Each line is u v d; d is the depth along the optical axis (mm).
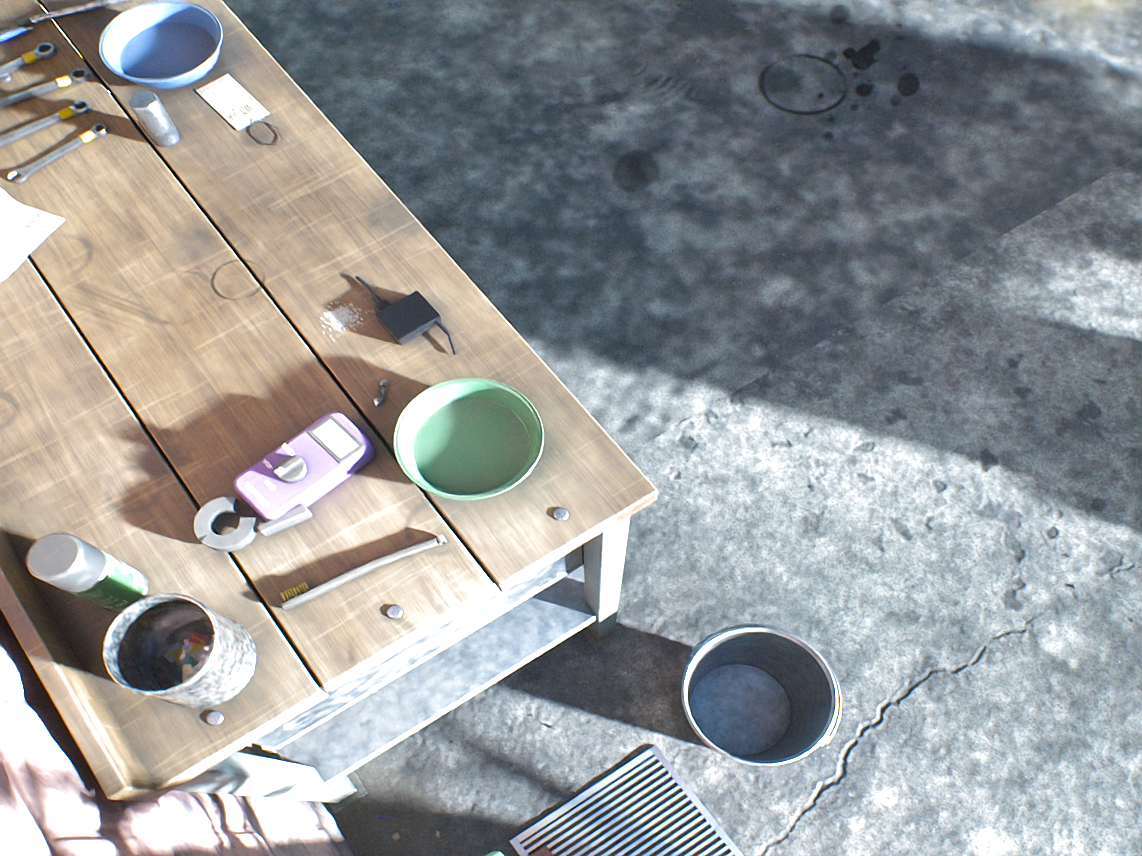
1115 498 2017
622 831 1774
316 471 1091
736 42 2531
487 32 2558
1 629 1009
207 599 1069
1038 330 2179
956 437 2078
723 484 2042
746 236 2291
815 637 1911
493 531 1095
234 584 1075
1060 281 2228
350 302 1218
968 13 2560
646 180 2360
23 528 1105
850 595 1944
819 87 2466
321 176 1297
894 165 2366
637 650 1907
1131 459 2053
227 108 1345
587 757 1828
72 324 1213
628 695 1874
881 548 1981
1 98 1359
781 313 2207
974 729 1837
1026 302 2208
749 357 2162
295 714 1043
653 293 2231
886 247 2272
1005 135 2398
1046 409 2101
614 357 2167
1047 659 1889
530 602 1711
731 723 1844
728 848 1758
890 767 1813
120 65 1358
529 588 1413
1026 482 2036
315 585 1074
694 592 1952
